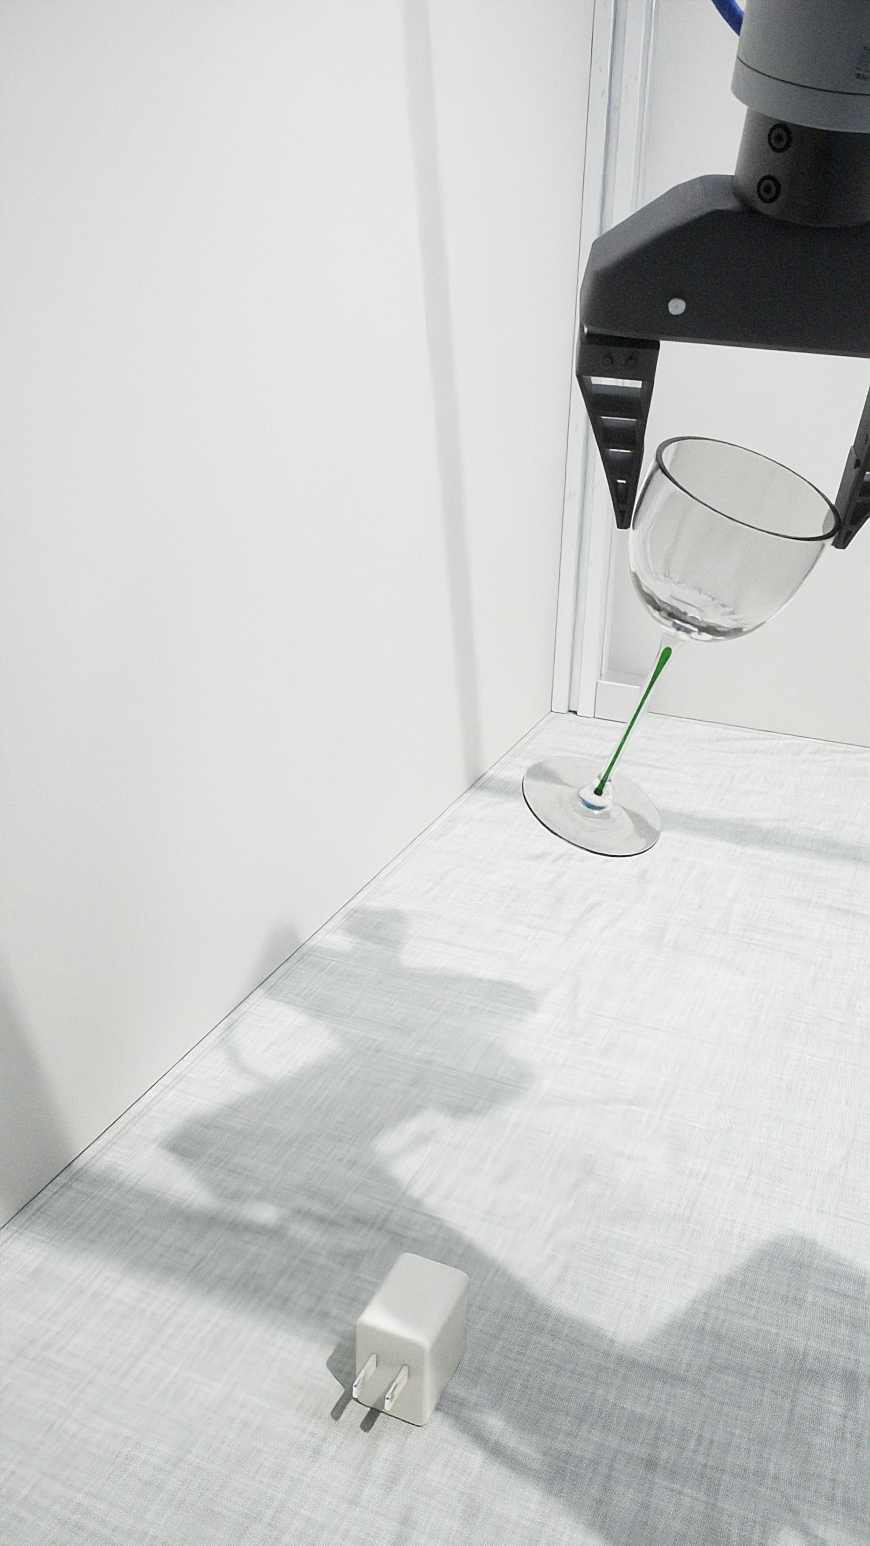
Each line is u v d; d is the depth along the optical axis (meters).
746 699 1.163
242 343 0.626
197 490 0.613
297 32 0.623
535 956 0.799
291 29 0.617
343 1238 0.574
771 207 0.414
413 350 0.800
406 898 0.863
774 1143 0.641
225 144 0.585
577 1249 0.571
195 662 0.638
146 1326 0.526
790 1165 0.626
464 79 0.799
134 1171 0.611
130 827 0.611
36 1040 0.574
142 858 0.625
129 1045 0.644
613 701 1.173
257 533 0.670
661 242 0.426
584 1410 0.494
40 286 0.493
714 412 1.088
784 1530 0.450
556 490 1.103
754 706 1.163
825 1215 0.595
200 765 0.658
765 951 0.811
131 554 0.575
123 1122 0.644
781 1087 0.683
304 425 0.694
